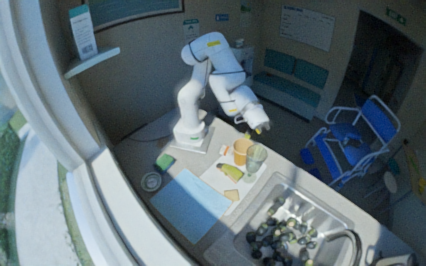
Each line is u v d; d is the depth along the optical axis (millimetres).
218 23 1514
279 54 2187
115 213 285
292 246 502
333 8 1077
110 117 1195
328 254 362
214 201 558
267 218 632
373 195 1075
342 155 1661
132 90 1244
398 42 968
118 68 1038
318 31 1496
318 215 495
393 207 730
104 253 191
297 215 600
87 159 401
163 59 1312
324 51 1617
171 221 501
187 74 1628
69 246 996
